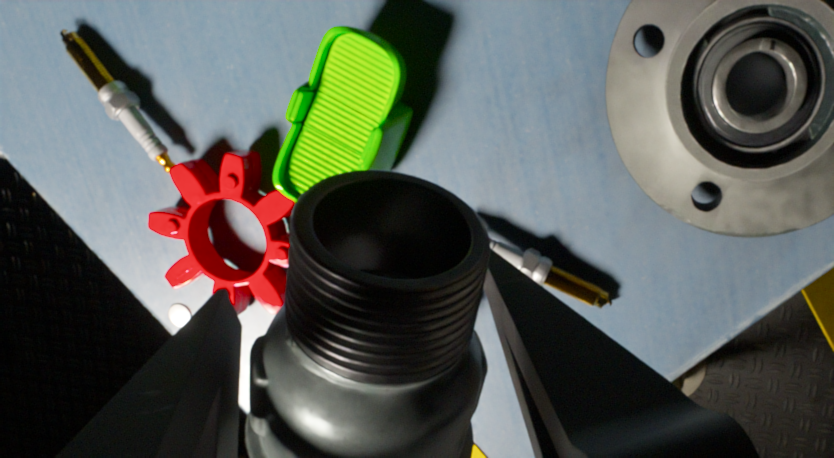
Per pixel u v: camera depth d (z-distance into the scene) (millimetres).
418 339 133
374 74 344
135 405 127
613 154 361
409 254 155
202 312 146
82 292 1432
